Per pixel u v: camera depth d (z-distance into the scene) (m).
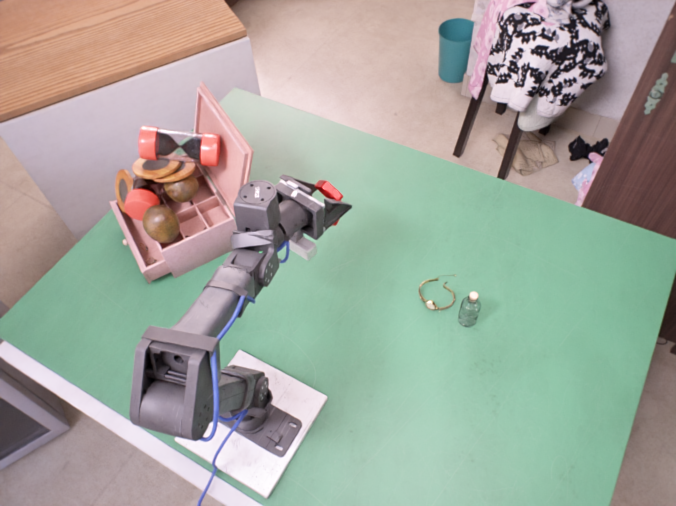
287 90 2.730
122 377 1.130
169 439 1.051
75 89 1.565
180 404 0.679
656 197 1.413
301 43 2.948
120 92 1.614
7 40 1.720
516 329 1.141
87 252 1.321
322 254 1.278
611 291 1.180
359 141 1.485
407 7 3.086
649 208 1.448
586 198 1.527
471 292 1.081
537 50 1.818
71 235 2.275
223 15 1.731
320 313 1.189
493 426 1.030
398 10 3.074
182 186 1.198
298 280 1.241
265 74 2.813
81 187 1.786
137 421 0.690
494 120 2.524
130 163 1.809
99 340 1.182
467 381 1.083
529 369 1.090
